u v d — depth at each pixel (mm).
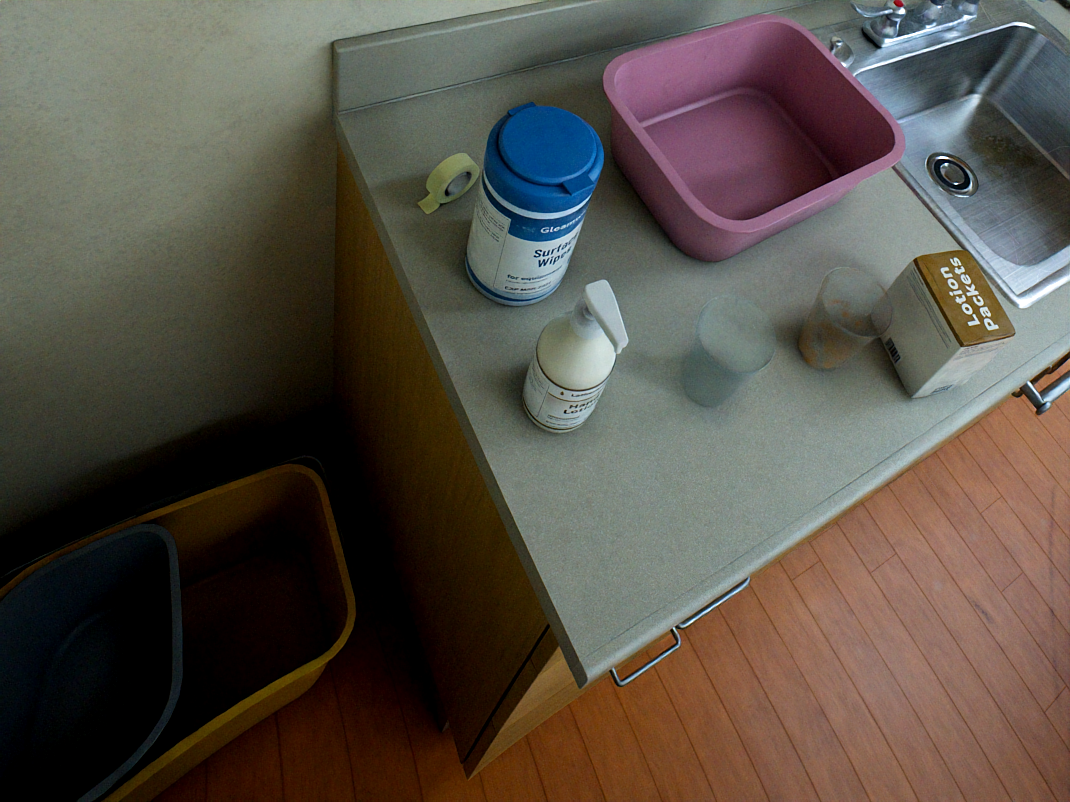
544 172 761
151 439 1287
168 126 897
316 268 1214
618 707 1388
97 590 1174
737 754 1388
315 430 1549
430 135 1006
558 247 827
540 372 748
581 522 749
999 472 1886
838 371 929
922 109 1551
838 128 1129
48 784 1105
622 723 1375
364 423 1294
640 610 711
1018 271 1103
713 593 737
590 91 1127
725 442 838
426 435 974
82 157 862
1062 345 1038
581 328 713
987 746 1498
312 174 1073
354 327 1200
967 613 1646
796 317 963
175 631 1099
